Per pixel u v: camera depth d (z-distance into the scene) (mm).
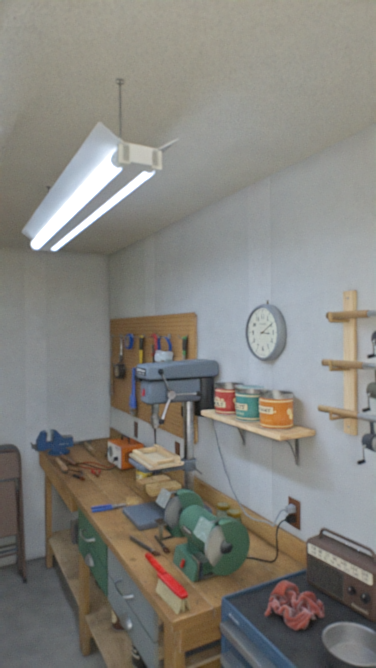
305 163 1699
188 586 1563
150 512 2128
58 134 1478
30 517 3528
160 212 2463
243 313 2067
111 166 1064
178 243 2649
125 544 1874
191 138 1516
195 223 2464
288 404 1672
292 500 1771
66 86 1188
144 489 2507
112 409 3761
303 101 1276
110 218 2586
